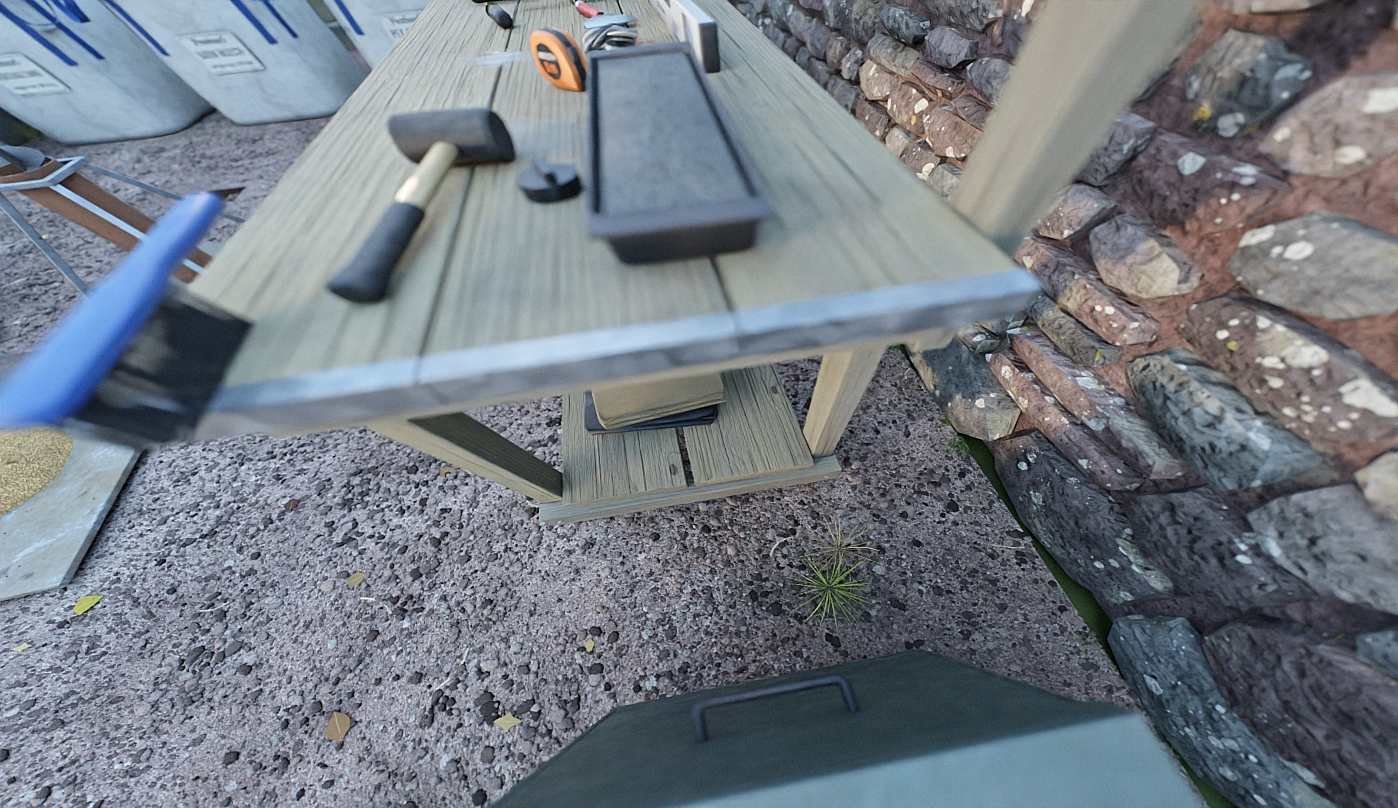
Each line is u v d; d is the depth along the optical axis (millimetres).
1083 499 823
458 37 830
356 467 1195
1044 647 854
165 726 855
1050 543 943
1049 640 861
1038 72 273
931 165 1049
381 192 455
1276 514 551
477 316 324
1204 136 550
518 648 900
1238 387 558
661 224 285
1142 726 332
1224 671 649
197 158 2592
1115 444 731
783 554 992
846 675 682
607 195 321
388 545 1053
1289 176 486
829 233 365
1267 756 622
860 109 1292
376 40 2566
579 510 844
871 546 993
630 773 424
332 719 842
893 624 891
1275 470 540
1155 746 324
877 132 1214
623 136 362
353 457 1213
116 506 1165
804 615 913
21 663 939
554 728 816
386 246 347
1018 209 333
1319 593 556
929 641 870
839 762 344
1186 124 564
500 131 456
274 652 924
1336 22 427
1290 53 461
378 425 472
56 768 823
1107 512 806
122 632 967
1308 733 554
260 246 402
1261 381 526
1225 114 513
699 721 493
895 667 676
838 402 633
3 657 949
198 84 2621
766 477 865
